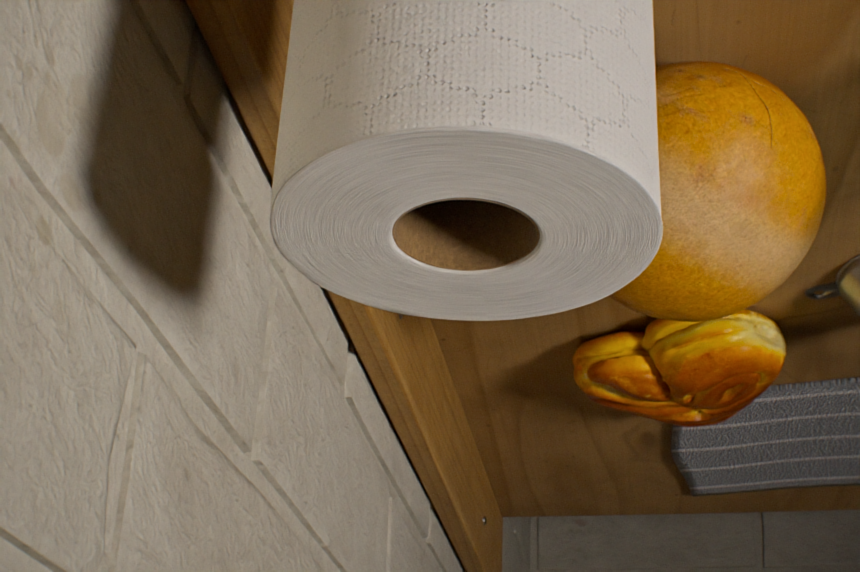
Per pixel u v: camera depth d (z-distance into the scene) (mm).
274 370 638
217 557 546
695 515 1850
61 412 404
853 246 854
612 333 964
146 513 472
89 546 420
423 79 349
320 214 381
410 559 968
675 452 1173
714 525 1839
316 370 717
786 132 649
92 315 430
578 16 367
